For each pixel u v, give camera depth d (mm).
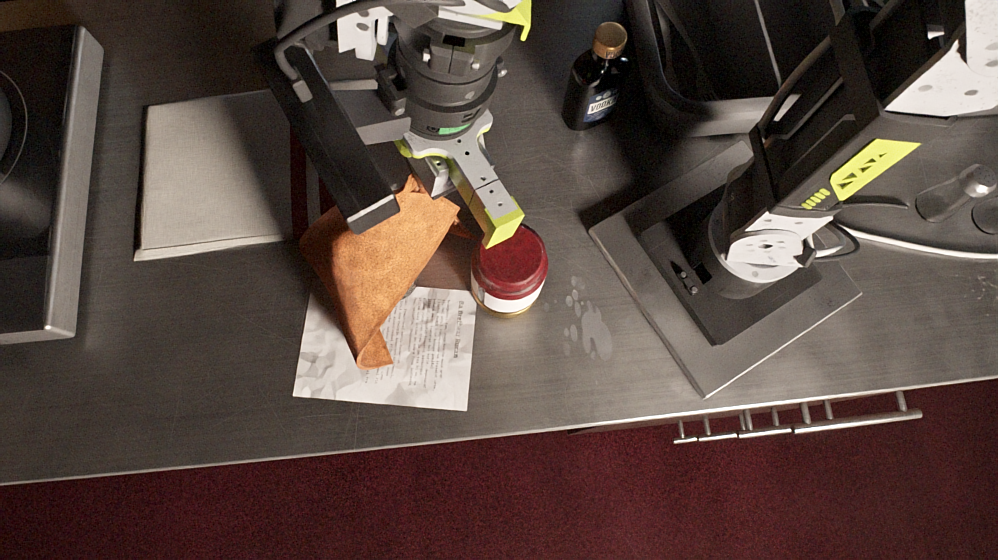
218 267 646
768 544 1414
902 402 734
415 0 248
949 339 637
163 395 607
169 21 735
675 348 616
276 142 687
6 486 1419
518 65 724
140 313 631
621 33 573
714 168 675
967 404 1514
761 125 445
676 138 700
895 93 307
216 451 593
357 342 544
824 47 360
